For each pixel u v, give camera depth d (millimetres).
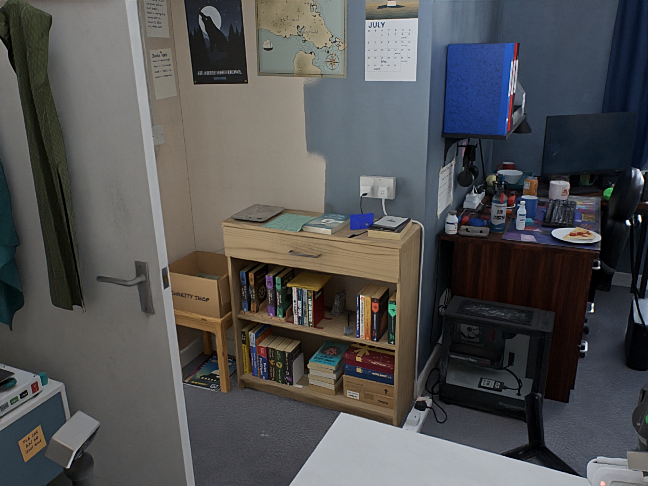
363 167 2410
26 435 1630
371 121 2330
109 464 1868
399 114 2272
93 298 1636
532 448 2292
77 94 1414
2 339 1899
